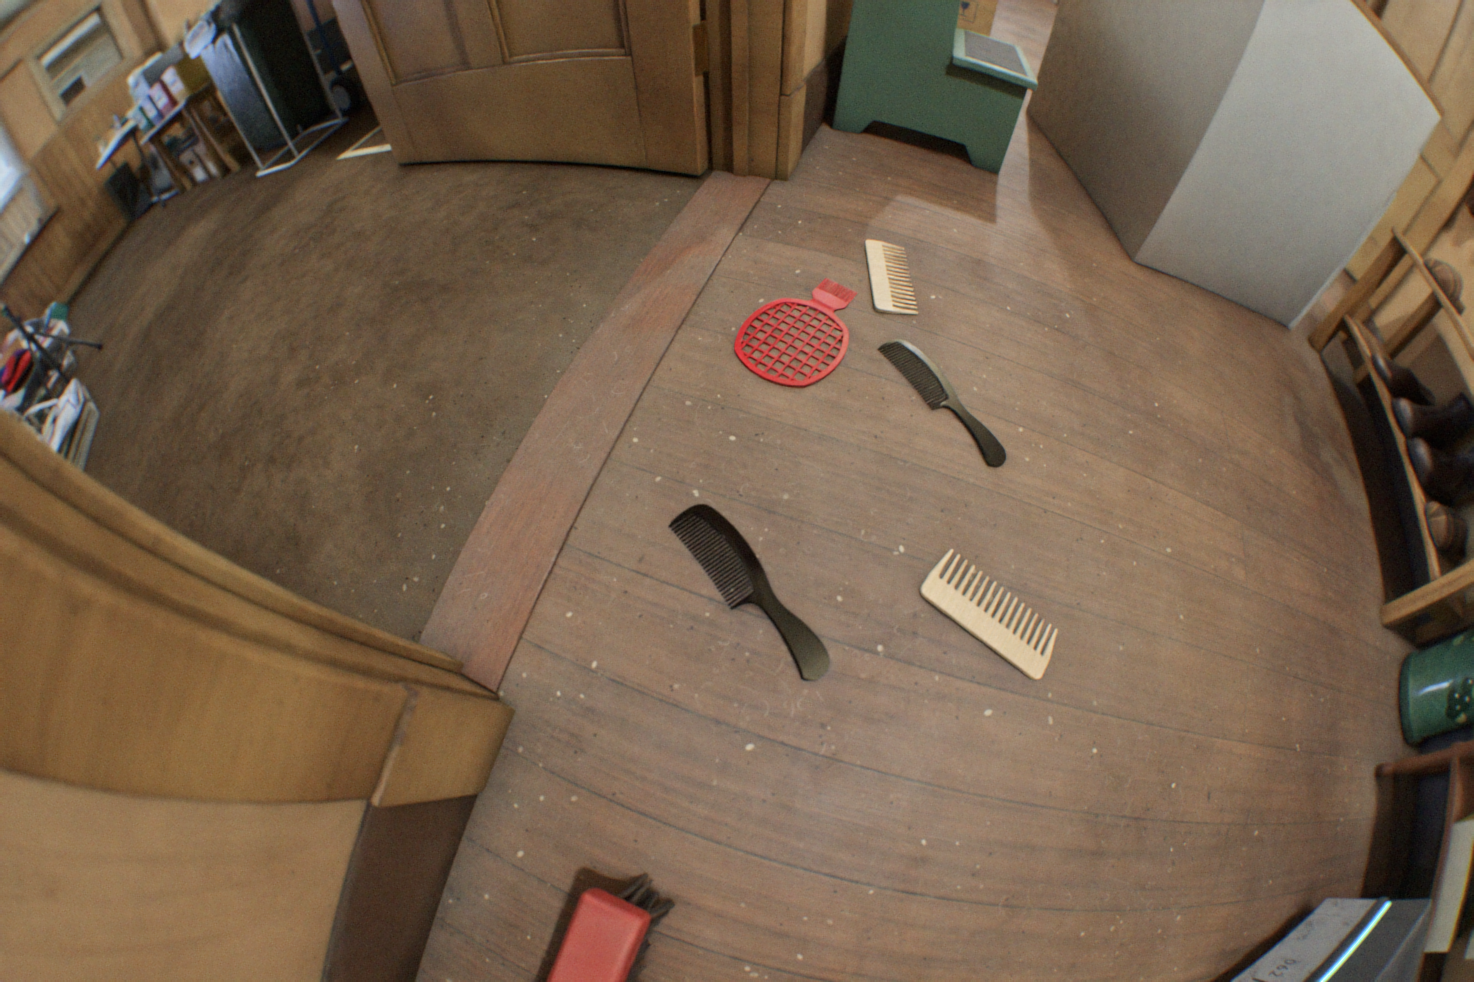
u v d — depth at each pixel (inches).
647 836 15.32
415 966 11.62
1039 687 17.29
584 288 26.97
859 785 16.08
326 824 8.66
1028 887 13.69
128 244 56.46
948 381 23.61
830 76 33.85
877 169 33.14
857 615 18.89
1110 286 28.15
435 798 12.53
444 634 18.31
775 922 13.84
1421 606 11.87
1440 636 11.42
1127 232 29.78
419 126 32.66
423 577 19.53
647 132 29.41
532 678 17.82
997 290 27.07
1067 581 19.19
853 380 23.77
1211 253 26.16
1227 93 14.88
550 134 31.41
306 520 20.71
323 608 10.88
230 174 54.02
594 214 30.45
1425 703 9.91
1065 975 11.48
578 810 15.67
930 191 31.96
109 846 2.32
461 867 14.28
